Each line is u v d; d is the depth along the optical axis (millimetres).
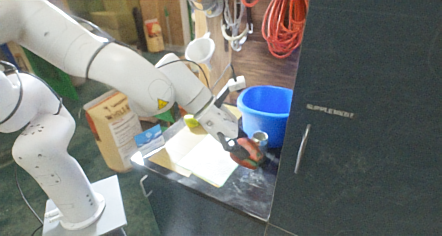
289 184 519
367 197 433
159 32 5134
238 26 965
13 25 302
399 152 360
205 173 781
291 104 411
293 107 412
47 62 3035
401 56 295
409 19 272
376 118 351
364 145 383
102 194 711
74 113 2893
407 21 274
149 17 5893
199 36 1160
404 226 426
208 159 842
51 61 357
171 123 2061
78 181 570
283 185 530
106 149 1791
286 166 495
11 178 1928
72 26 353
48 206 675
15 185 1859
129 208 1652
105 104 1667
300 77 377
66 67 360
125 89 353
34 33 326
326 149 423
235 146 516
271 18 713
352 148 396
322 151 430
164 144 914
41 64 3159
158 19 5667
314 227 553
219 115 496
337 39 321
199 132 994
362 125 367
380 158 381
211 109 486
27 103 454
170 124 2051
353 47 317
